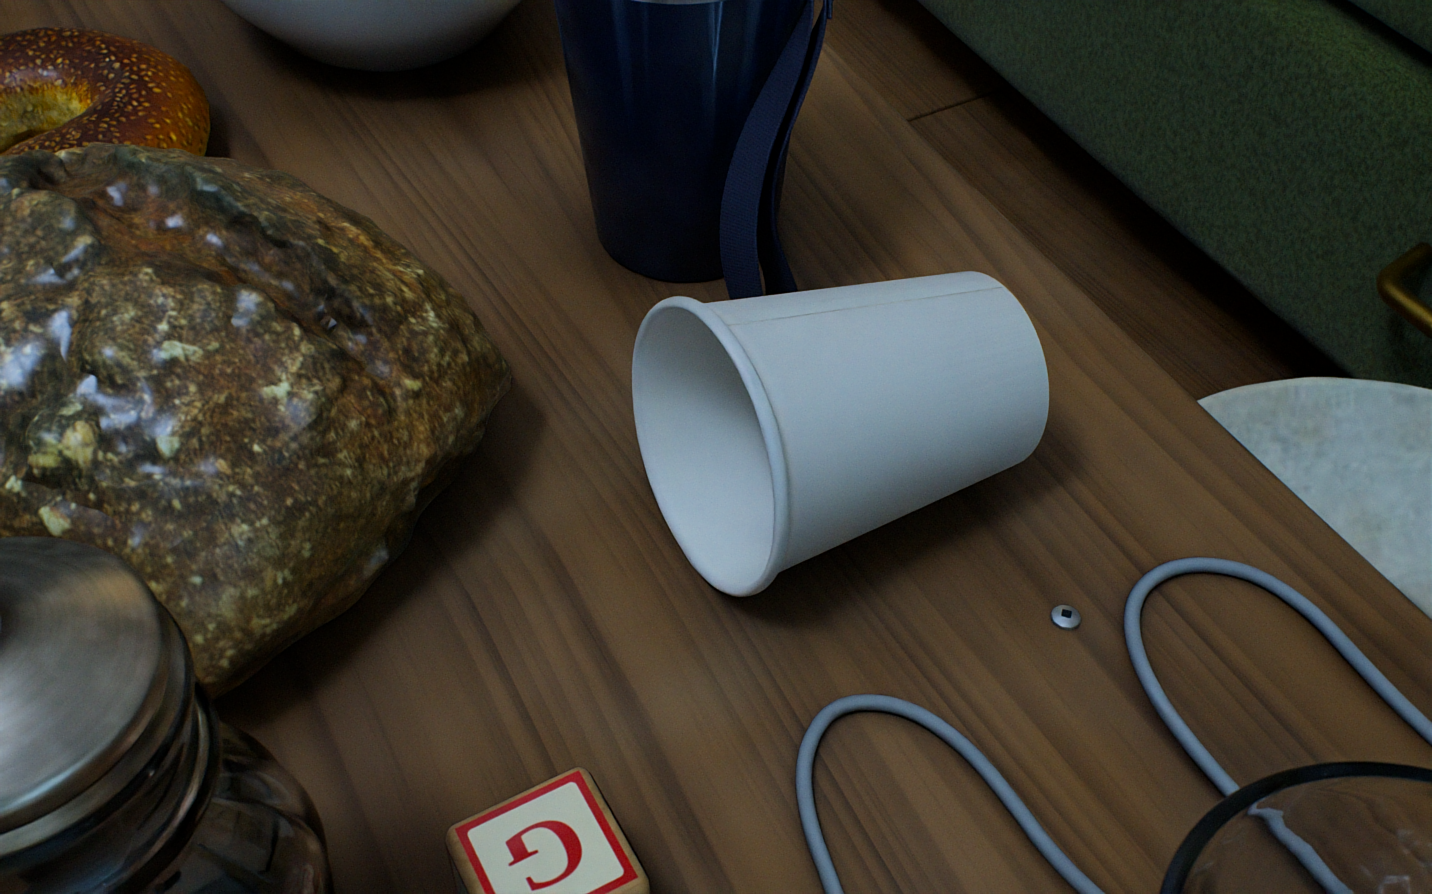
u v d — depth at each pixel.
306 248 0.401
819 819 0.378
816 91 0.585
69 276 0.381
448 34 0.561
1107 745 0.393
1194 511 0.444
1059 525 0.441
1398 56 0.865
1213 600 0.423
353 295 0.398
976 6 1.181
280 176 0.433
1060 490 0.450
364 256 0.413
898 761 0.389
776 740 0.393
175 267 0.386
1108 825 0.378
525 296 0.508
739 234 0.466
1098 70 1.075
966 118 1.295
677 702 0.401
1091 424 0.468
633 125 0.464
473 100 0.582
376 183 0.548
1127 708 0.400
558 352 0.490
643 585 0.427
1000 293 0.422
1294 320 0.987
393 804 0.382
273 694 0.404
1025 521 0.442
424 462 0.407
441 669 0.408
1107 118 1.082
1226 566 0.427
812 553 0.402
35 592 0.255
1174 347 1.108
